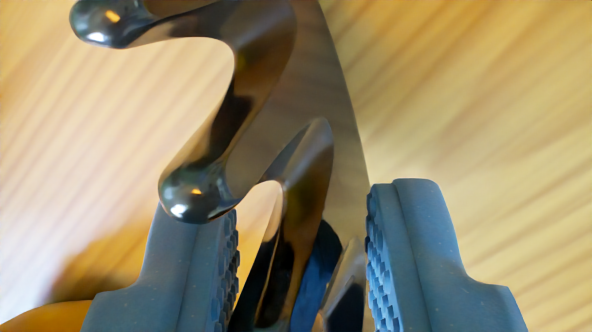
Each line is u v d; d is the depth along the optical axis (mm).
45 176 163
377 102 131
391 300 81
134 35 68
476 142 129
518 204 132
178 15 73
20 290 183
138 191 157
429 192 95
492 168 130
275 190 146
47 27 145
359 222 116
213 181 74
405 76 127
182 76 141
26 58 150
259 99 89
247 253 156
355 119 126
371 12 124
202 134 81
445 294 76
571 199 128
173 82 142
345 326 105
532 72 121
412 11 122
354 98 132
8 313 189
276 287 87
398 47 125
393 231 88
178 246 85
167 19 71
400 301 76
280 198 103
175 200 75
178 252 84
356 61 129
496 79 123
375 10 124
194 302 76
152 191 156
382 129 133
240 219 152
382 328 86
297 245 94
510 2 117
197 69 139
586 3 113
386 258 85
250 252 156
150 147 151
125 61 143
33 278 180
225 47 135
